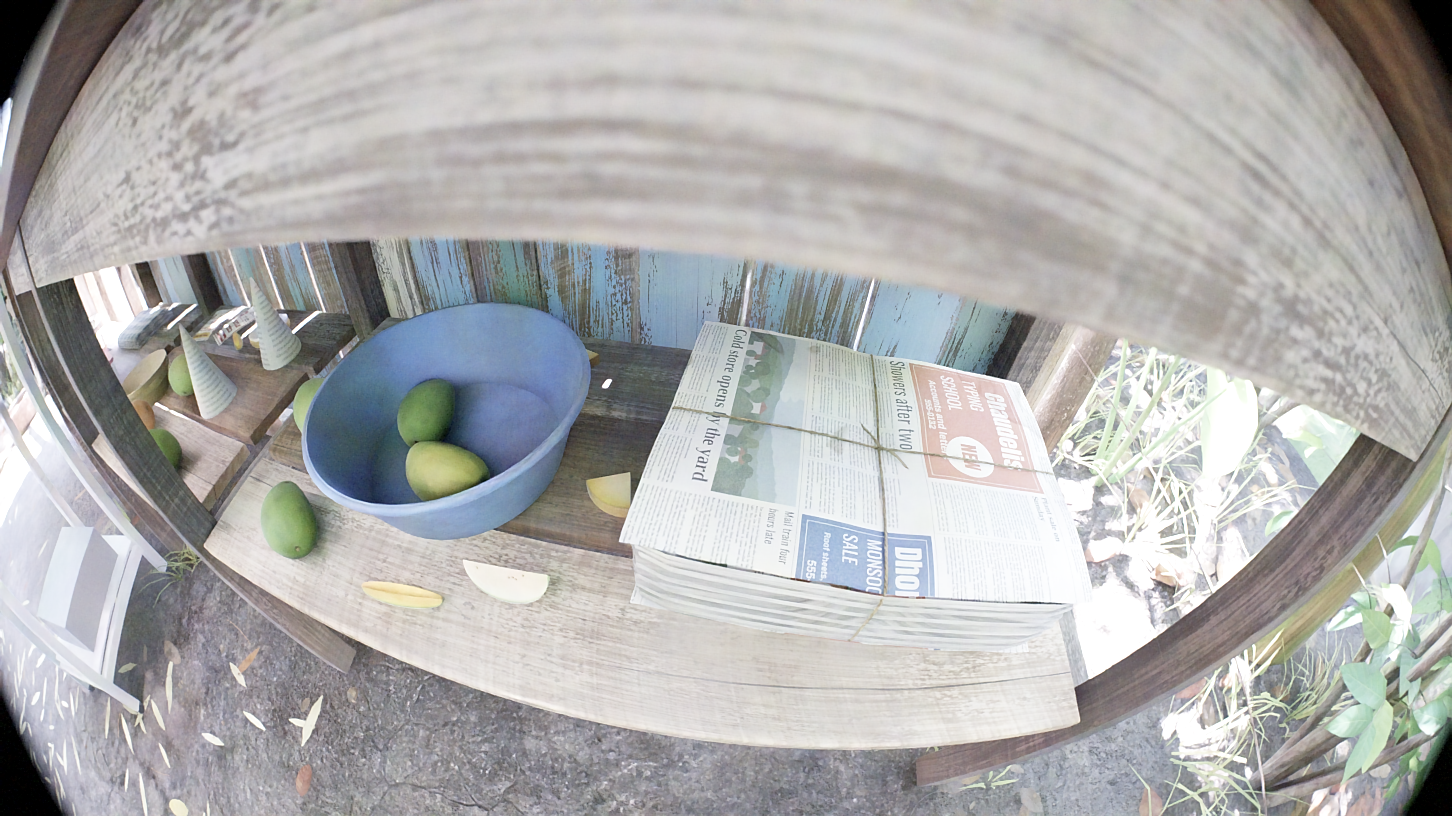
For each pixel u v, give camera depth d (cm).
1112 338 70.0
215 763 30.9
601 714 30.3
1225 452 78.2
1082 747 56.2
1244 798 31.0
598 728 60.0
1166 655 23.5
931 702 32.7
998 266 5.2
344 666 55.4
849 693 33.3
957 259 5.2
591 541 42.5
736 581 32.0
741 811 52.4
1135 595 76.4
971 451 41.3
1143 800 43.1
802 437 40.8
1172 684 21.7
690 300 62.2
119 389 18.9
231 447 41.1
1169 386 127.5
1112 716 26.7
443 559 37.9
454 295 64.2
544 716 59.9
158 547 55.1
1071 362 77.6
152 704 29.5
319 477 30.6
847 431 42.1
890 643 36.2
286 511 31.6
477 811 45.8
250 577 30.3
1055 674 33.8
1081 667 35.9
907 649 36.4
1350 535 9.9
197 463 37.6
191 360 39.3
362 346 44.1
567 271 60.7
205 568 58.1
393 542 38.0
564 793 51.2
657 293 61.9
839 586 40.9
